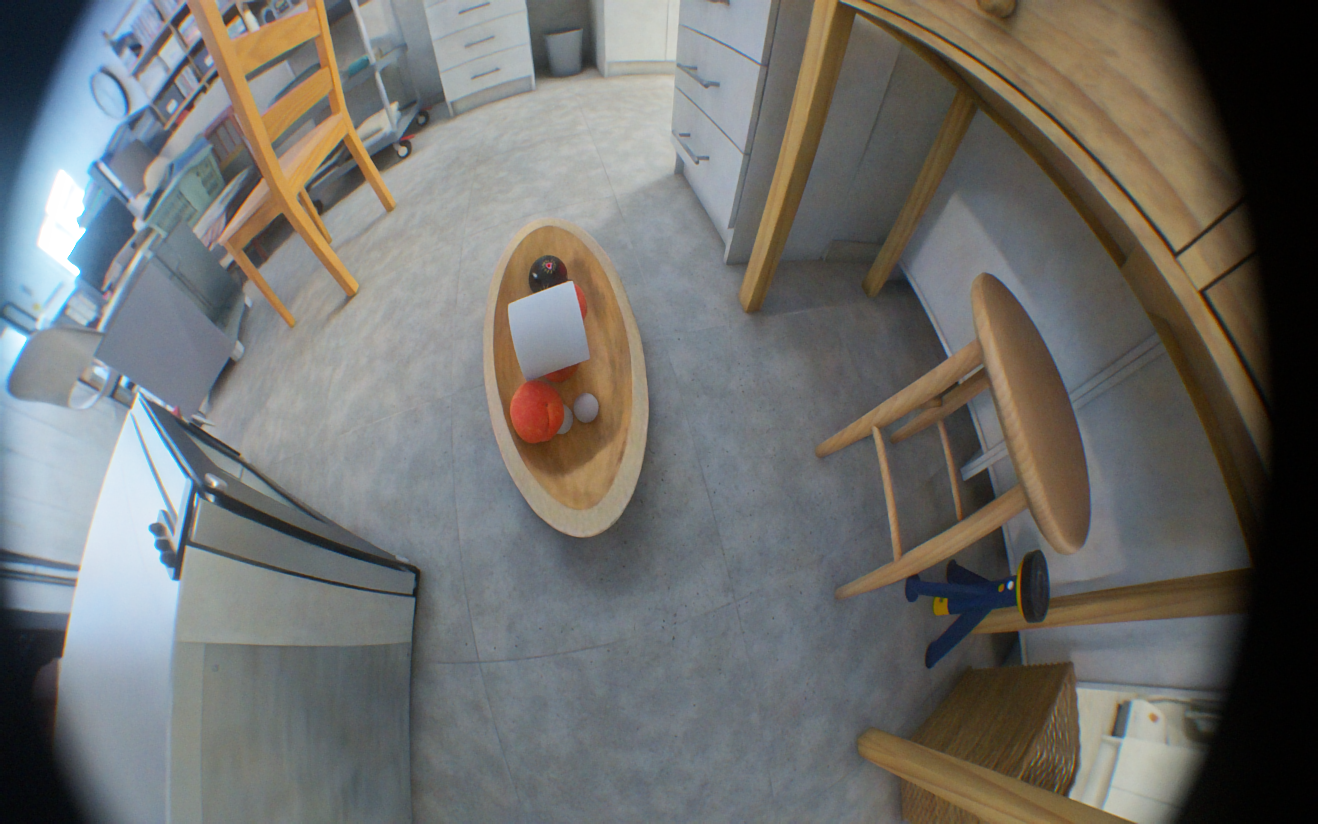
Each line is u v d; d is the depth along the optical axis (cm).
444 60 96.6
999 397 16.1
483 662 46.4
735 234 69.6
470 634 48.1
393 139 99.4
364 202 101.7
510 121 115.7
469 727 41.1
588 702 44.8
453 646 47.0
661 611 50.9
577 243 66.8
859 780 33.3
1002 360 15.9
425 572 51.6
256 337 76.8
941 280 55.9
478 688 44.4
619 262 77.2
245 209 36.1
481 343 69.1
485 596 50.9
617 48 121.2
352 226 94.9
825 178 57.1
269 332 76.7
